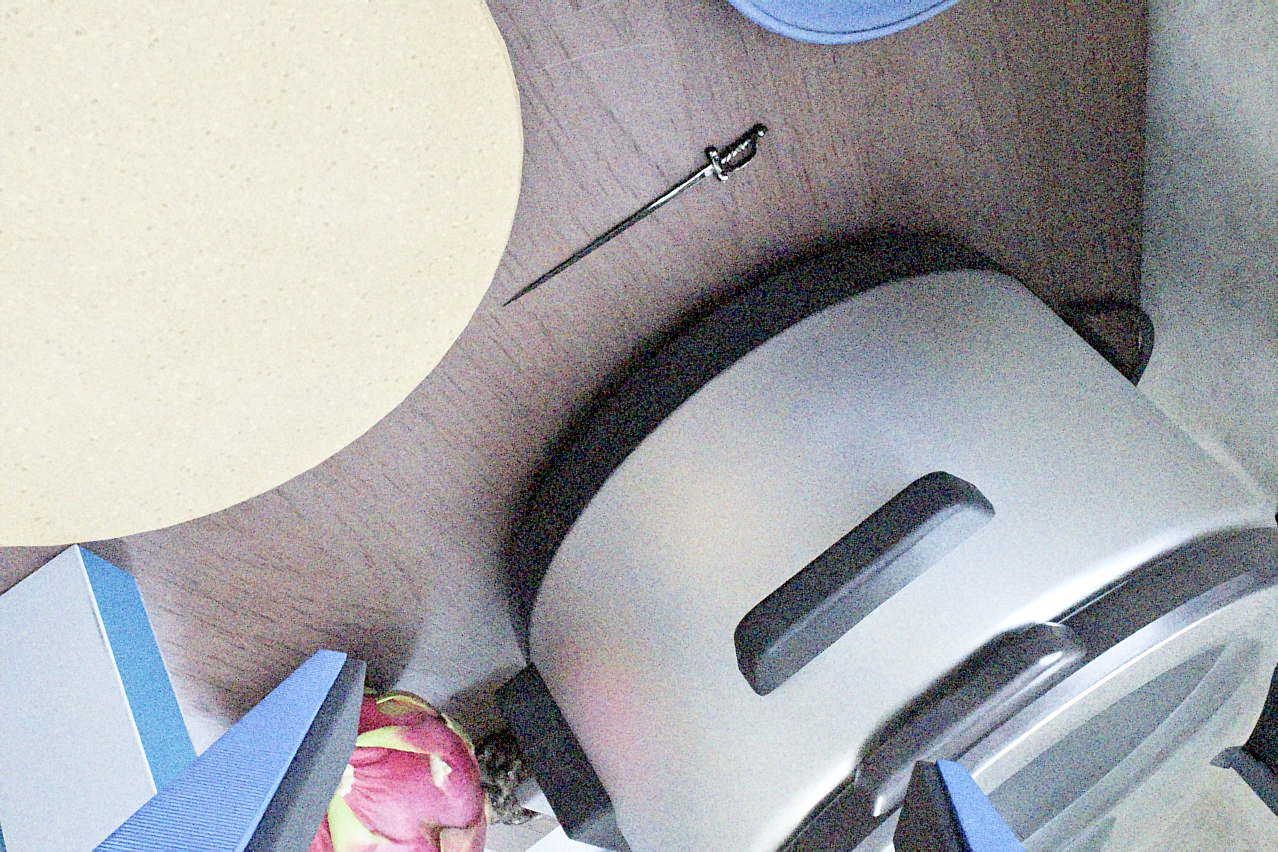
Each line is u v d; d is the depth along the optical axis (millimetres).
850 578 305
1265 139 445
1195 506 339
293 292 294
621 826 400
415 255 306
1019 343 378
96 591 320
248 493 334
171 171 254
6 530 298
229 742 95
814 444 350
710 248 382
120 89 237
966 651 310
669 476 366
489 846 623
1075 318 439
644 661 361
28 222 246
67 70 229
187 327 284
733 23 322
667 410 373
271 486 337
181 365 291
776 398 361
